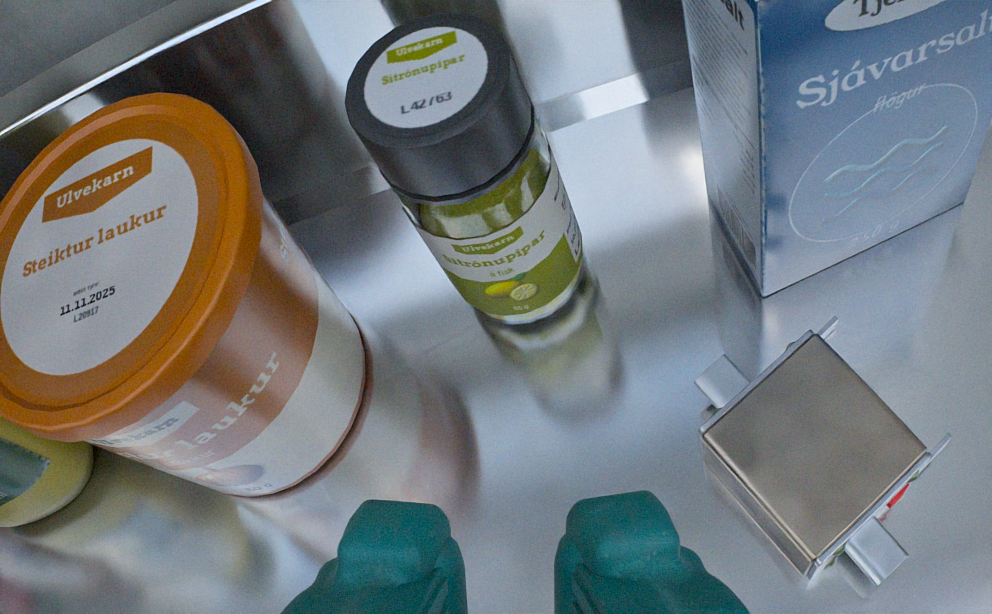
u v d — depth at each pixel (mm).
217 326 205
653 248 295
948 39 188
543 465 275
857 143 215
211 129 225
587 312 292
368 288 318
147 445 227
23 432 278
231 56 266
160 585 291
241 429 243
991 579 222
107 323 210
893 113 208
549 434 278
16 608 302
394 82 213
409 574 128
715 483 258
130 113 239
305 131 306
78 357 208
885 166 230
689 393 272
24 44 306
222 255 206
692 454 264
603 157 315
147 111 238
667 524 130
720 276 285
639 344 283
